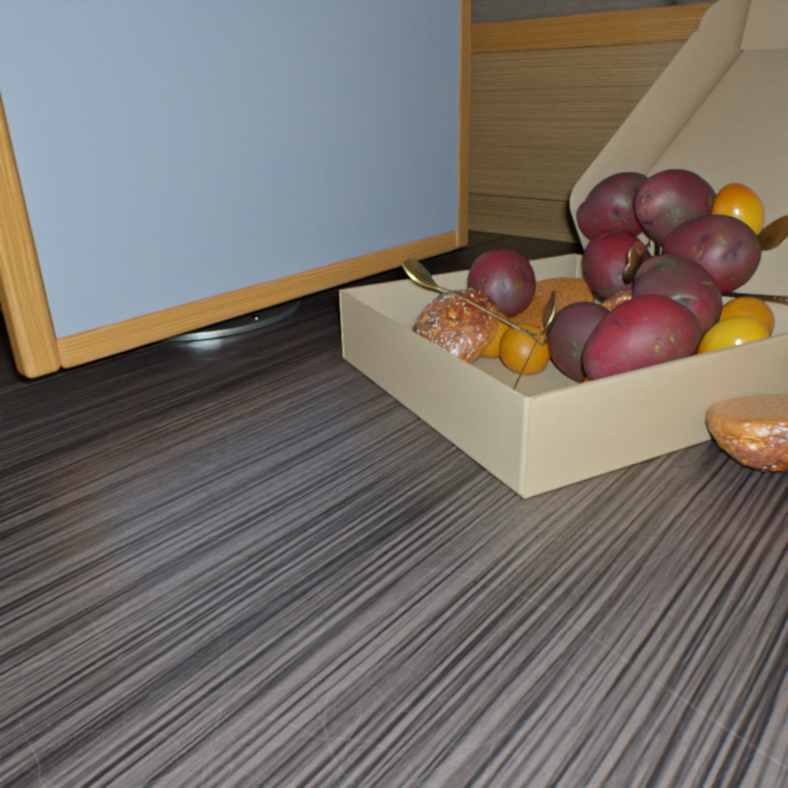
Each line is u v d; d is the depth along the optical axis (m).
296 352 0.771
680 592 0.395
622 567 0.417
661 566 0.417
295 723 0.321
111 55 0.575
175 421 0.618
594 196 0.758
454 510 0.477
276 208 0.742
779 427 0.465
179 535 0.459
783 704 0.323
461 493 0.497
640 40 1.029
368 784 0.292
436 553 0.434
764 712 0.319
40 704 0.334
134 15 0.581
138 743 0.313
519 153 1.219
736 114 0.785
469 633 0.370
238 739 0.313
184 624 0.382
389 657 0.356
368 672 0.347
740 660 0.348
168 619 0.386
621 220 0.748
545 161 1.193
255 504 0.491
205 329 0.825
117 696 0.338
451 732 0.314
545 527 0.456
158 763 0.303
